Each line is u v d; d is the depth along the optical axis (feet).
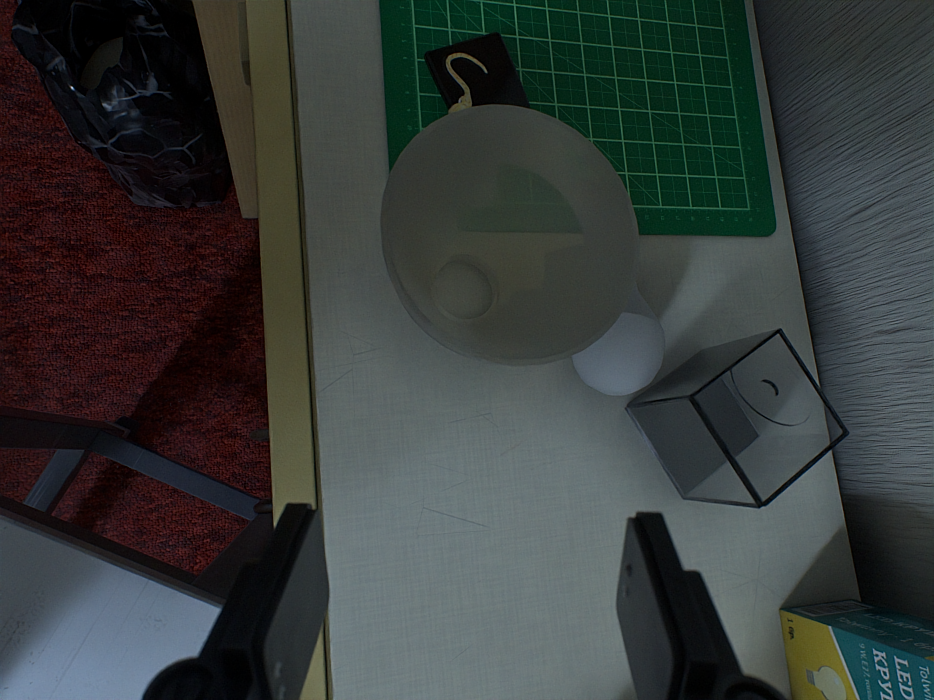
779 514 1.426
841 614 1.320
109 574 1.019
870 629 1.217
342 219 1.282
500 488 1.271
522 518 1.273
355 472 1.204
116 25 3.148
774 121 1.698
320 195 1.278
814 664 1.292
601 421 1.353
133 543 3.388
